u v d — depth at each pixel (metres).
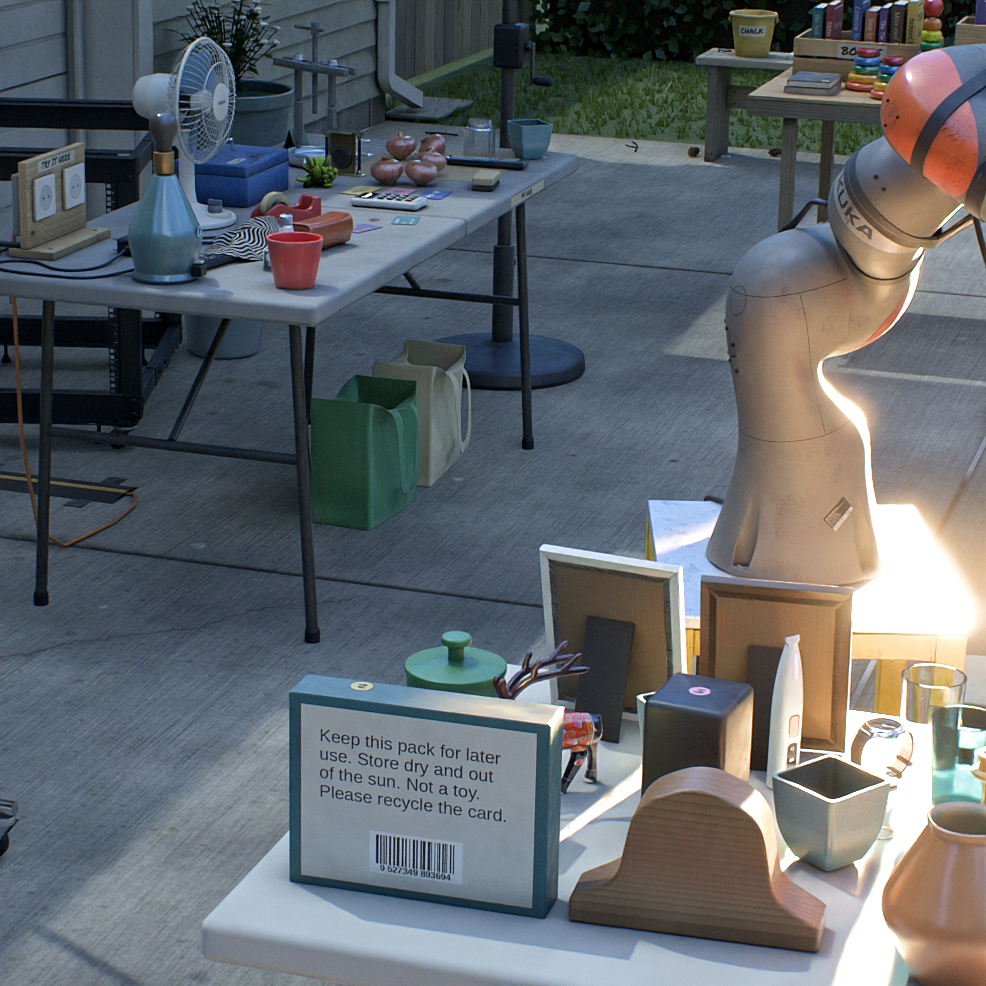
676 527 3.539
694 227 9.340
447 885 2.481
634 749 2.863
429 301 8.125
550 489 6.255
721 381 7.269
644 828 2.414
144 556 5.724
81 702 4.890
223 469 6.350
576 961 2.384
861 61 7.617
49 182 5.218
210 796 4.493
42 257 5.175
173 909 4.078
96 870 4.204
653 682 2.904
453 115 11.635
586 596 2.884
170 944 3.965
